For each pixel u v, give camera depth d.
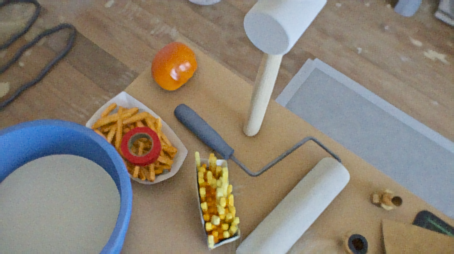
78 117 1.555
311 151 0.743
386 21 1.881
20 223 0.536
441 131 1.640
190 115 0.728
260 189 0.704
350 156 0.744
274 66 0.549
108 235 0.537
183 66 0.728
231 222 0.578
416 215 0.703
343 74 1.729
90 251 0.527
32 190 0.556
